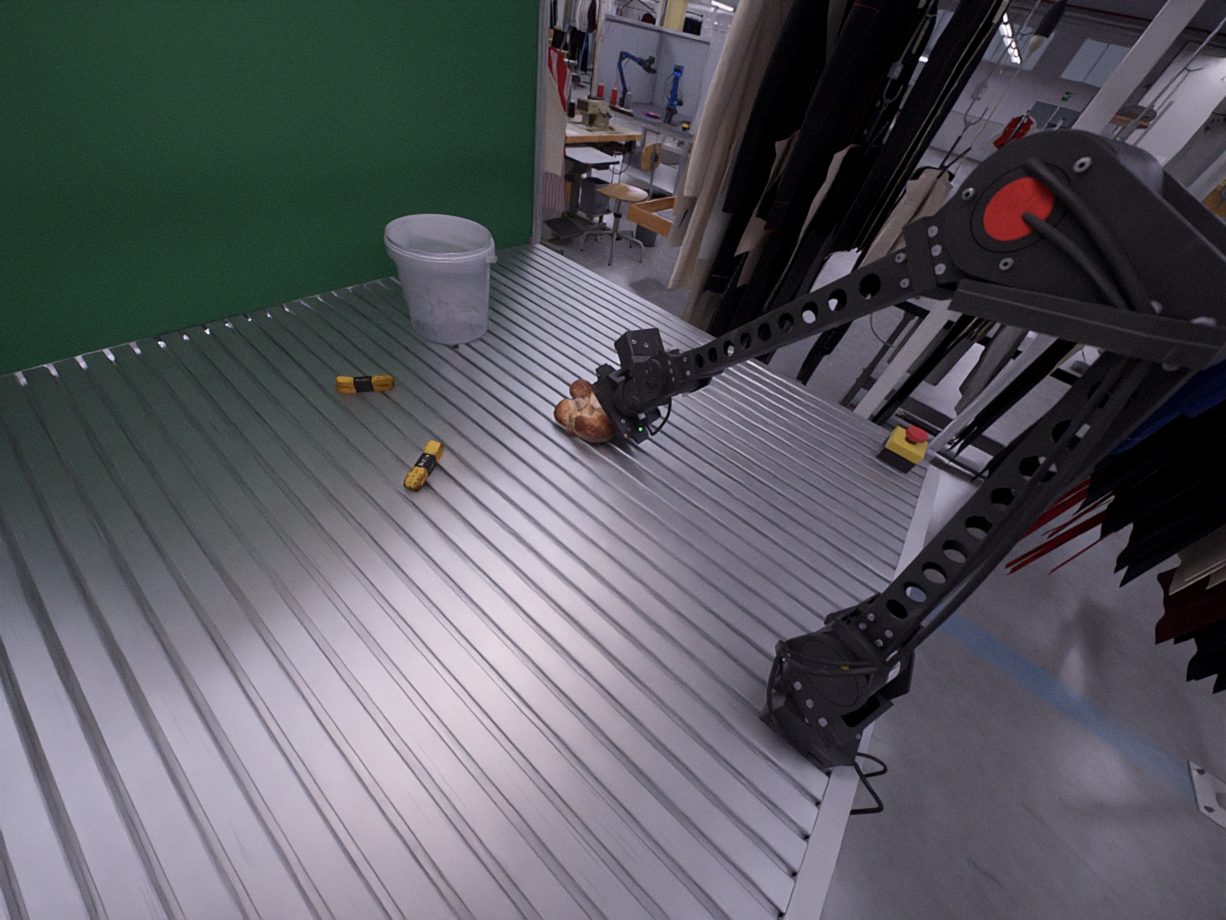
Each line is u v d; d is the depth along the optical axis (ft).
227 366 2.479
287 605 1.653
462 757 1.454
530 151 3.850
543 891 1.238
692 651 1.804
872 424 3.227
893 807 3.895
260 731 1.375
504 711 1.536
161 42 1.963
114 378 2.271
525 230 4.323
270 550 1.786
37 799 1.178
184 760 1.293
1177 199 0.702
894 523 2.571
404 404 2.515
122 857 1.135
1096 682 5.153
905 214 4.356
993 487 0.901
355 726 1.429
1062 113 47.752
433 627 1.691
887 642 1.218
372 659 1.576
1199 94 23.998
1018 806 4.069
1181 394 3.591
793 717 1.507
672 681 1.707
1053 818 4.045
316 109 2.541
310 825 1.246
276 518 1.889
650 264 11.729
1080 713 4.839
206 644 1.513
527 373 2.922
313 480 2.100
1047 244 0.683
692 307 6.335
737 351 1.479
